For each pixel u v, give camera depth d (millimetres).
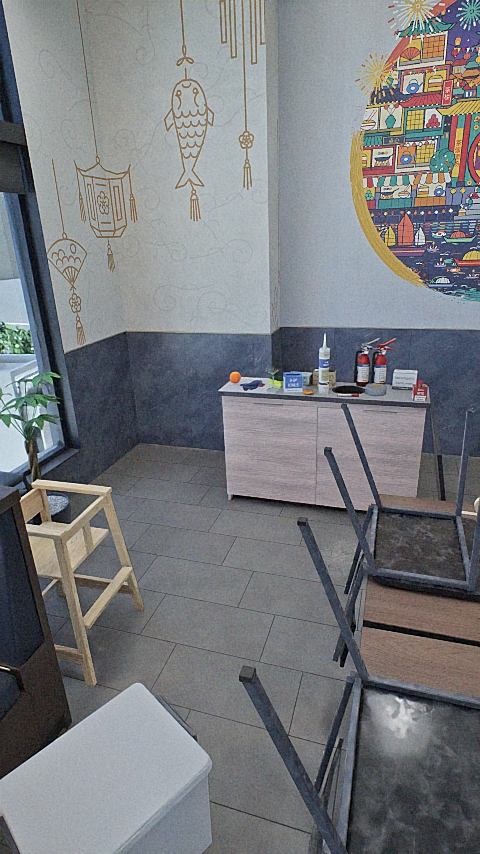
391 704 1109
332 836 777
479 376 3834
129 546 3063
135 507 3509
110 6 3352
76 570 2858
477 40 3110
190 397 4283
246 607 2521
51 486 2270
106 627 2426
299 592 2612
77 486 2255
